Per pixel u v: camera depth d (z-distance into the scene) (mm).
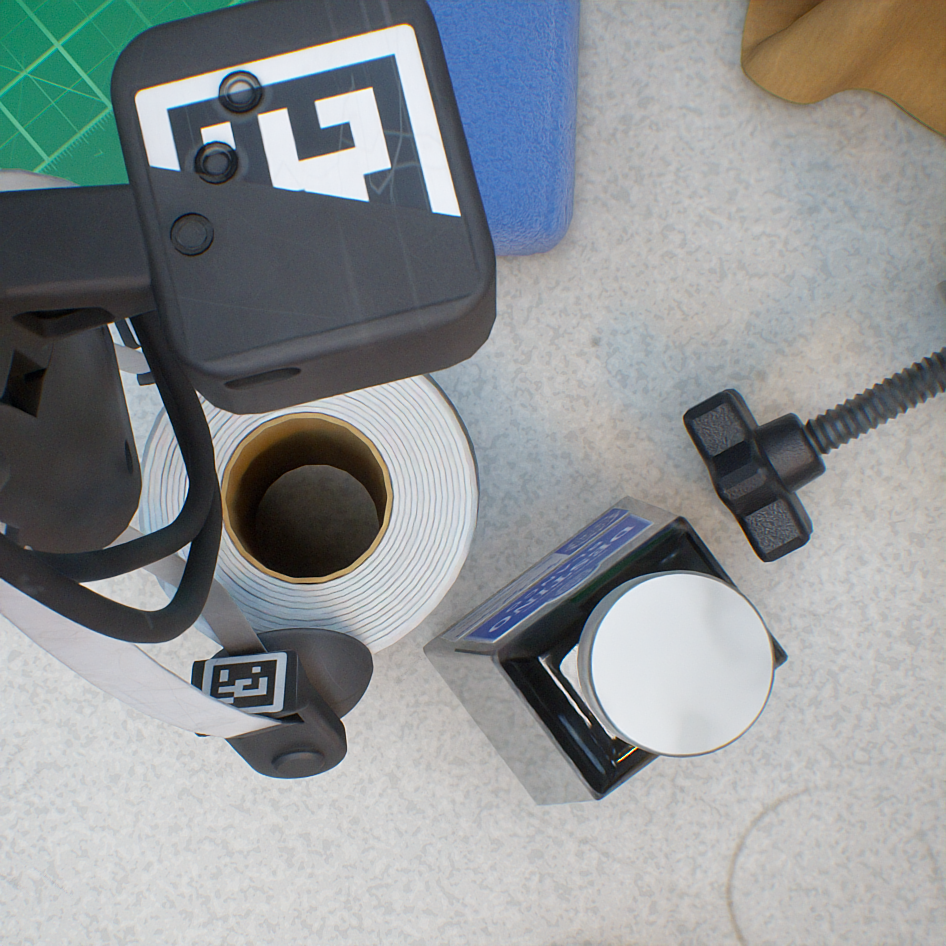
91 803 591
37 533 300
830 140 599
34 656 593
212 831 591
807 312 597
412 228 265
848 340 597
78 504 308
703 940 590
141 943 590
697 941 590
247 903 590
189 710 375
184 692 362
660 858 591
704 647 414
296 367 266
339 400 455
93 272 264
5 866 591
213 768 592
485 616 548
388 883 591
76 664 338
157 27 273
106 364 327
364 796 592
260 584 454
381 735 592
